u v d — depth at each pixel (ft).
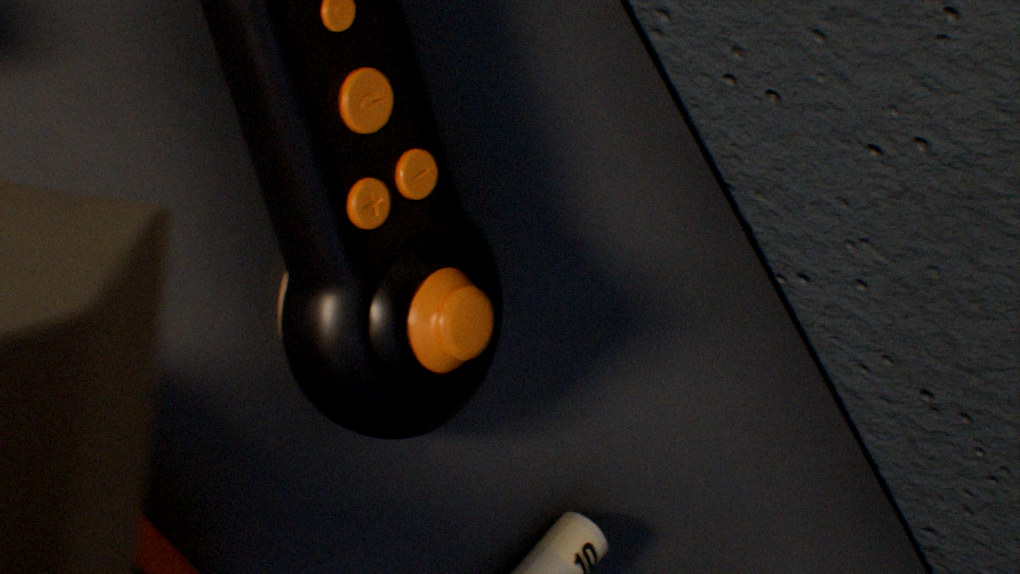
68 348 0.370
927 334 2.376
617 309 2.295
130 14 1.907
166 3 1.929
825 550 2.529
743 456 2.432
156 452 1.960
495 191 2.179
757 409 2.439
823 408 2.507
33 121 1.858
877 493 2.578
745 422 2.429
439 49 2.121
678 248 2.343
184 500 1.982
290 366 2.002
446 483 2.171
